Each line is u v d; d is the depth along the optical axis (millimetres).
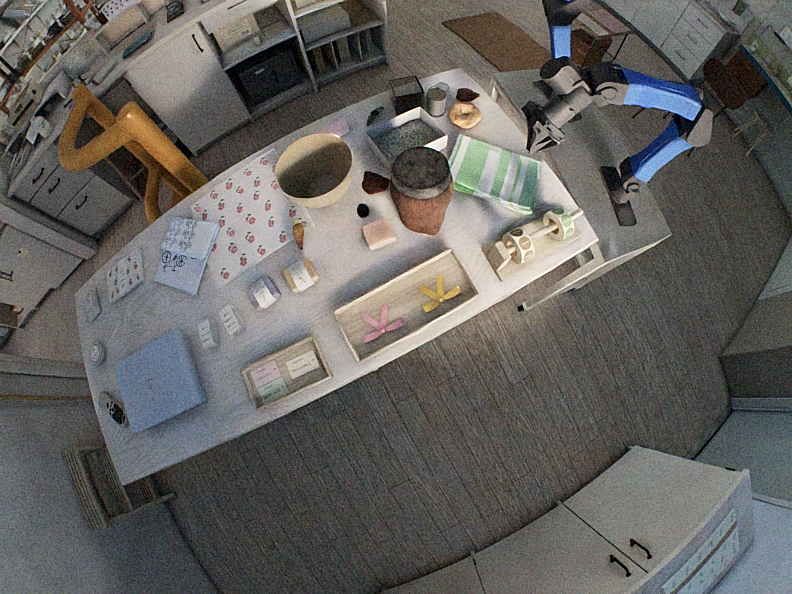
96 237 1714
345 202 772
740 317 1442
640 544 659
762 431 933
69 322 1620
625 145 1712
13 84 625
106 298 757
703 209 1608
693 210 1607
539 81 894
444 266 726
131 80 1006
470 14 2025
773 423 888
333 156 743
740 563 436
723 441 1178
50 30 629
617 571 643
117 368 647
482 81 1831
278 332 716
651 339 1461
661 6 1485
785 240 1534
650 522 747
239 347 712
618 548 742
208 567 1283
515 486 1358
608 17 1537
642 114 1777
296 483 1398
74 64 901
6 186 826
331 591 1262
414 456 1412
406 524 1342
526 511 1326
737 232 1565
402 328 703
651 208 799
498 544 1209
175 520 1346
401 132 794
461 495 1363
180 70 1157
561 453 1377
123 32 987
